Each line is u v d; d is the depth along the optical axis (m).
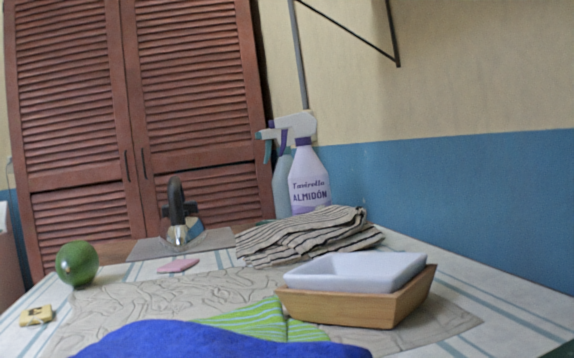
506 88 0.523
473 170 0.627
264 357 0.298
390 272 0.483
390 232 0.846
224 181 2.038
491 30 0.528
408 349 0.372
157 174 2.465
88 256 0.713
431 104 0.718
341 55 1.096
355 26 0.976
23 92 1.894
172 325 0.324
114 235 1.976
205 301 0.585
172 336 0.310
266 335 0.425
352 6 0.970
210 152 2.021
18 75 1.878
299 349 0.307
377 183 1.000
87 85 1.928
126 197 1.974
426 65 0.710
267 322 0.460
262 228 0.819
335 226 0.753
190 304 0.579
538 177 0.488
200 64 2.006
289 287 0.470
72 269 0.678
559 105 0.435
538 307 0.398
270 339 0.408
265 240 0.760
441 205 0.734
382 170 0.962
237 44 2.029
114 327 0.516
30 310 0.578
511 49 0.498
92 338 0.483
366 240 0.735
